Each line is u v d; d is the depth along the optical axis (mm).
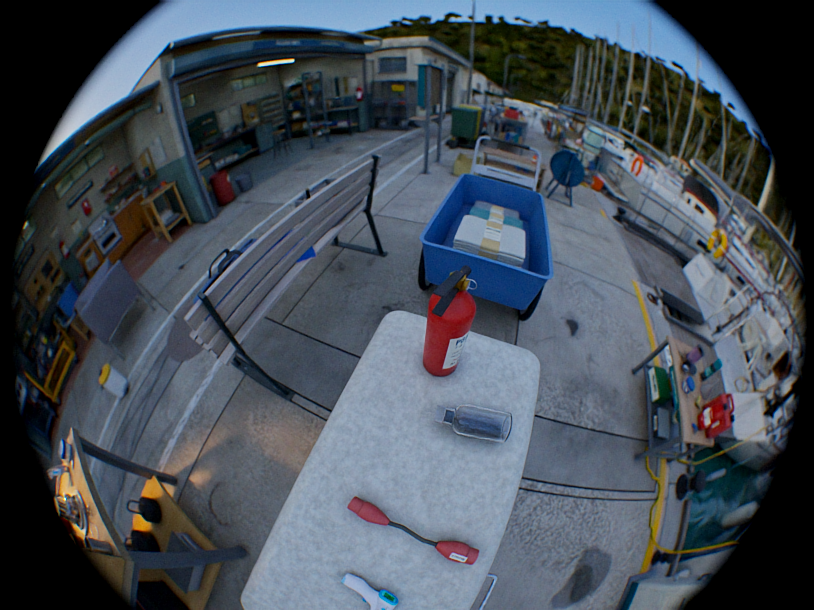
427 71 2071
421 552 437
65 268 1236
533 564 713
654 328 1597
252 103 4138
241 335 1019
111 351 1353
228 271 752
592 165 3557
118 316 1228
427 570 403
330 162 3782
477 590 356
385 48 4048
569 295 1808
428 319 592
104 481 569
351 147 4422
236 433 1134
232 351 964
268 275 1022
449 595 350
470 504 516
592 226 2622
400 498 531
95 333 945
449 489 544
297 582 350
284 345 1514
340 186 1234
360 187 1464
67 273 1316
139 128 1434
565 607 469
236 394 1284
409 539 461
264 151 5126
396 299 1755
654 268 2191
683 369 860
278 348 1499
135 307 1741
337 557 418
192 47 839
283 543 422
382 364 772
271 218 2565
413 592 360
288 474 1034
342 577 381
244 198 3094
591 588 503
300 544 429
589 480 956
